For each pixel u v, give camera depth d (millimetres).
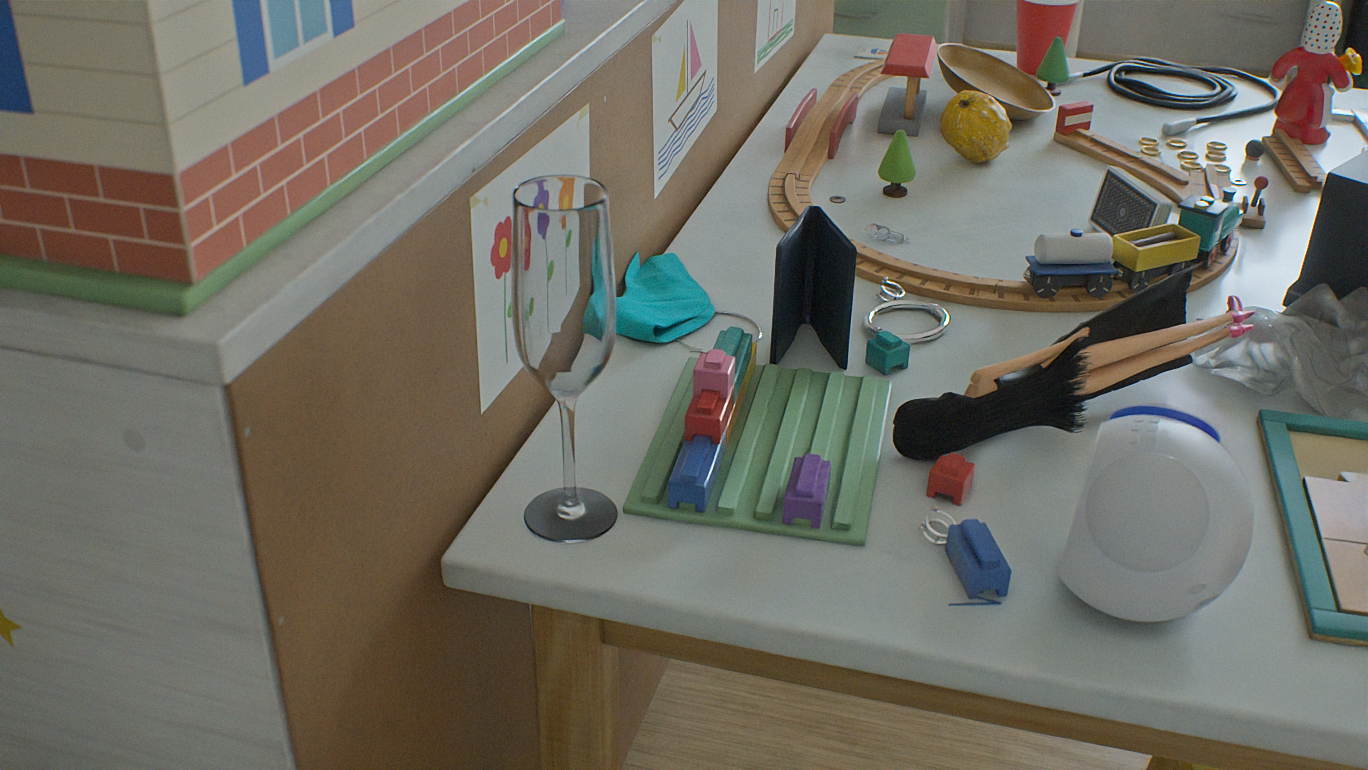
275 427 632
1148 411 753
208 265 604
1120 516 700
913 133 1452
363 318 701
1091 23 3514
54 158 584
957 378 1003
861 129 1472
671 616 779
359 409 712
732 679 1562
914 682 819
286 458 647
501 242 865
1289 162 1386
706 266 1164
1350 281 1079
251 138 621
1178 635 755
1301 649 745
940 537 832
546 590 796
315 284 648
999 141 1360
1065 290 1105
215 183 599
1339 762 698
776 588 787
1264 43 3414
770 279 1144
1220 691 715
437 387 805
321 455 680
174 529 641
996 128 1351
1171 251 1101
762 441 913
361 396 712
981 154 1368
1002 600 780
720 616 769
